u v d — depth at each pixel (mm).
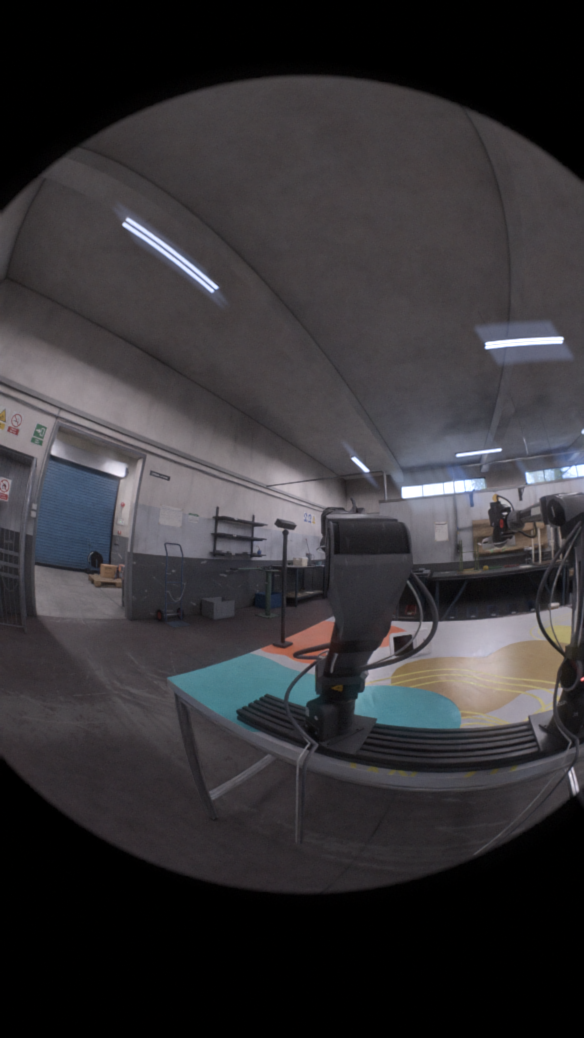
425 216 1294
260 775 639
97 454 5479
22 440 1631
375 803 415
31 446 1754
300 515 6956
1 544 1273
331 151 729
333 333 3173
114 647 1720
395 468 7614
